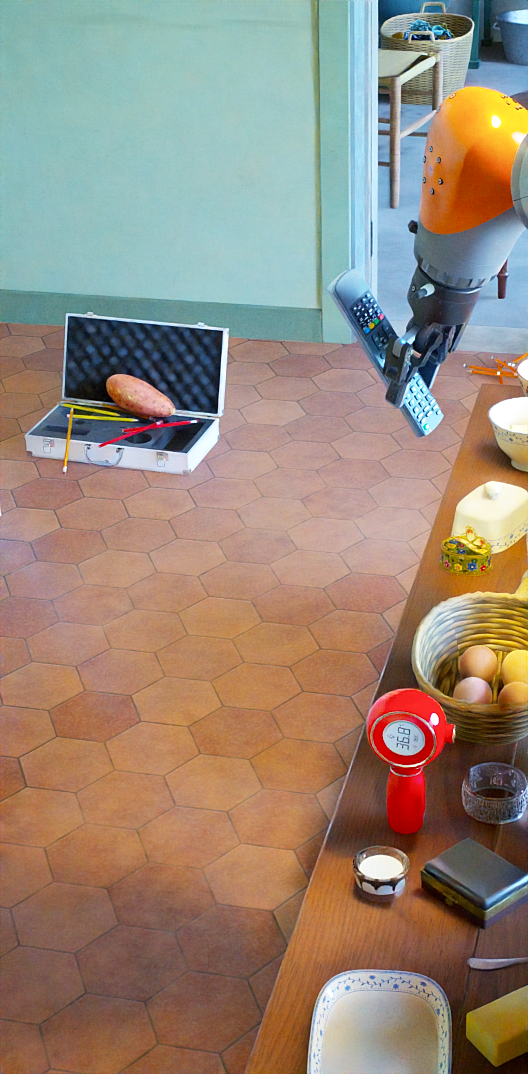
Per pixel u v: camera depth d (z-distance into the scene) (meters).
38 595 3.741
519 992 1.515
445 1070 1.455
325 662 3.476
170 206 4.912
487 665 1.967
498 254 1.843
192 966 2.707
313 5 4.560
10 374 4.833
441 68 6.210
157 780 3.139
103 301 5.080
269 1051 1.500
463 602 2.031
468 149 1.747
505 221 1.797
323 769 3.157
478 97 1.759
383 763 1.868
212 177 4.843
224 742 3.239
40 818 3.049
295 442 4.394
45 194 4.984
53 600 3.721
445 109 1.779
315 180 4.778
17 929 2.793
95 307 5.095
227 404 4.614
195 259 4.969
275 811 3.050
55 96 4.841
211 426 4.352
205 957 2.724
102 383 4.489
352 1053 1.487
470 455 2.537
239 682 3.419
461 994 1.556
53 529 4.009
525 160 1.629
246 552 3.889
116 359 4.468
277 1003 1.551
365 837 1.757
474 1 7.746
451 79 7.264
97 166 4.908
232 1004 2.631
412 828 1.754
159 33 4.690
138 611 3.671
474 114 1.747
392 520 4.007
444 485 4.159
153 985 2.672
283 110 4.708
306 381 4.738
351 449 4.349
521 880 1.647
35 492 4.180
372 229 5.025
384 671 2.029
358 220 4.850
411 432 4.430
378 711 1.699
